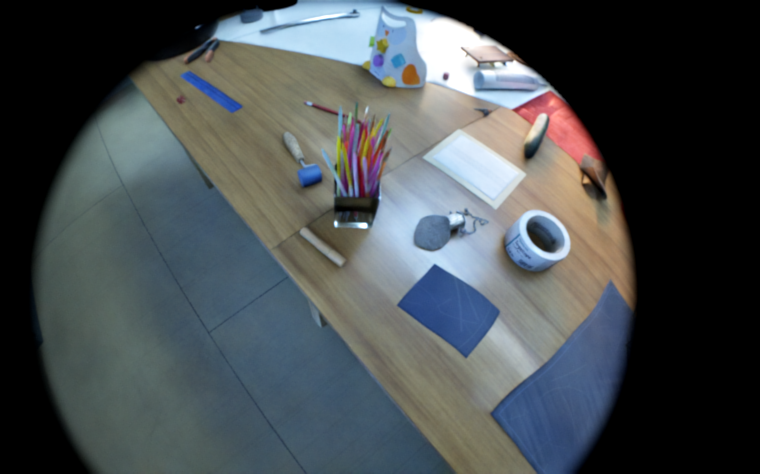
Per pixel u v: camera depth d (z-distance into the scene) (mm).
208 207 1476
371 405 1124
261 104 615
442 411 383
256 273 1335
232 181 530
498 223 493
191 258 1367
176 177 1561
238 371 1174
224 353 1200
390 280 454
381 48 576
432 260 466
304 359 1190
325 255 471
